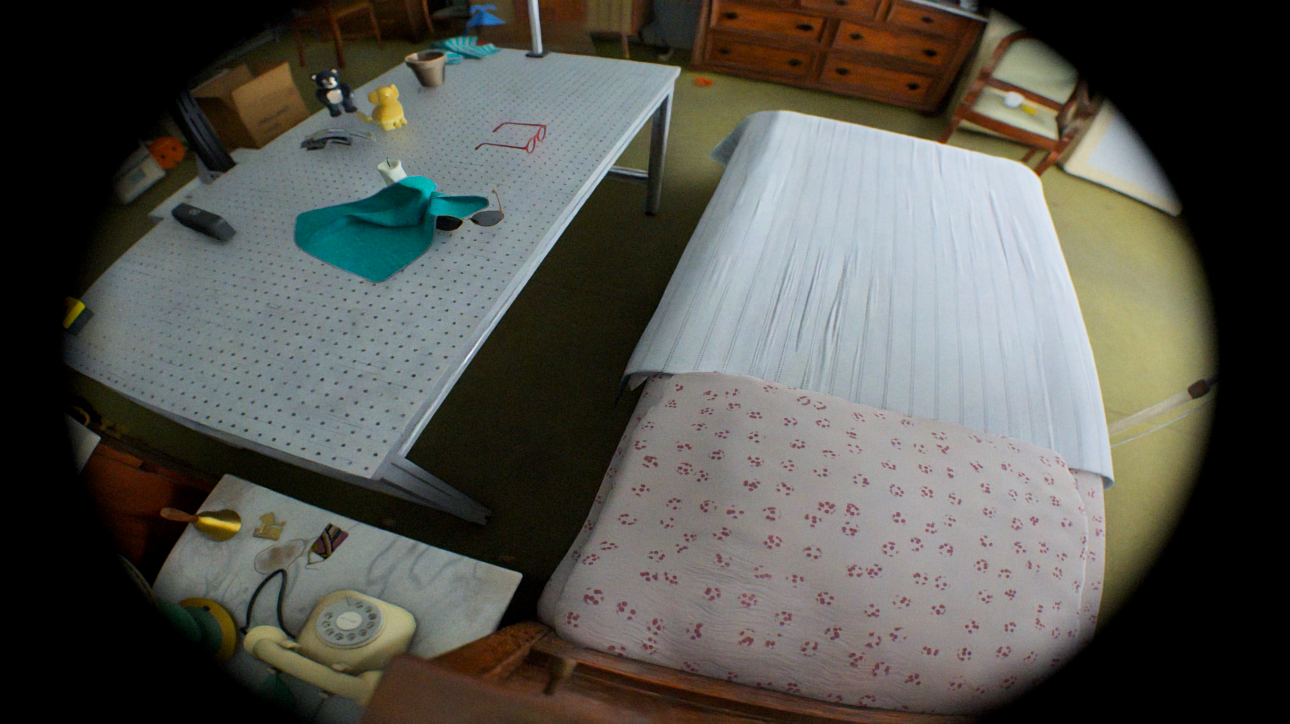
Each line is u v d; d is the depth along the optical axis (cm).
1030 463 75.6
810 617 58.5
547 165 105.4
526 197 98.5
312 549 64.9
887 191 130.7
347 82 277.2
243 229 90.1
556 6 276.0
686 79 287.2
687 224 199.2
